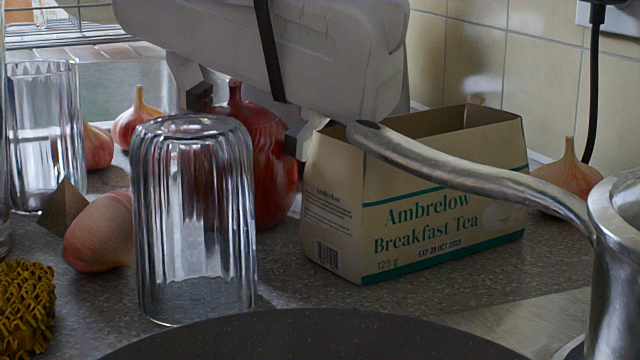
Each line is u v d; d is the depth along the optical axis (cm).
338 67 49.1
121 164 72.9
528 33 72.8
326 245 51.5
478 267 52.4
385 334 35.9
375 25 47.1
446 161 42.8
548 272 51.7
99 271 51.3
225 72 54.4
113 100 118.9
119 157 74.8
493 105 78.9
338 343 36.2
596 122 62.3
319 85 50.5
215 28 53.0
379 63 47.9
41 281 45.4
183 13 53.9
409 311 46.9
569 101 69.0
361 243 48.7
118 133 75.0
